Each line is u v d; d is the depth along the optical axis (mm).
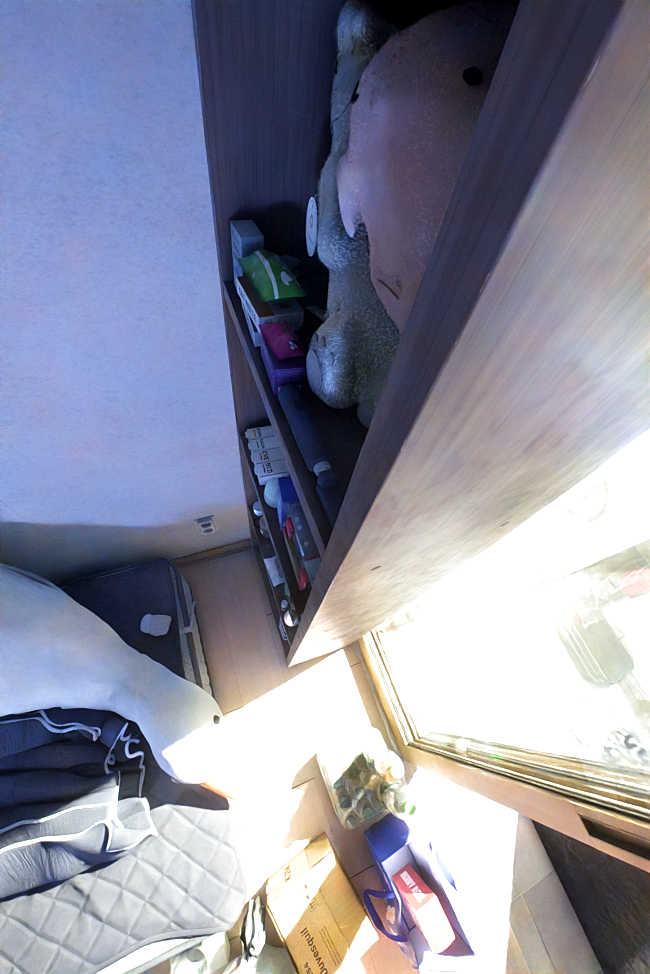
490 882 1143
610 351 158
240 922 1013
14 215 435
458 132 207
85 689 896
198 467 1037
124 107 391
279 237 542
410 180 230
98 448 833
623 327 144
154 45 359
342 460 418
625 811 449
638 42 60
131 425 812
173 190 477
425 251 241
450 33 207
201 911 838
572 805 527
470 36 203
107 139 409
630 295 127
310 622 558
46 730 883
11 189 413
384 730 1343
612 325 140
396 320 301
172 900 837
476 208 95
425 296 125
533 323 122
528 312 116
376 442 191
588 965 1062
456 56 202
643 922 872
